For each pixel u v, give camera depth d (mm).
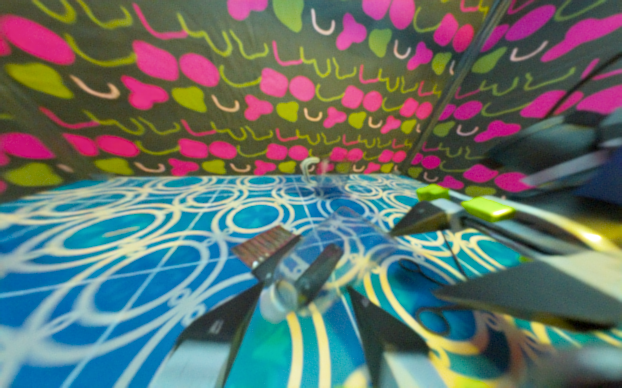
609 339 159
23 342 121
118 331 132
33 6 241
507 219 102
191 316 146
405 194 508
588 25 301
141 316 143
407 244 272
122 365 114
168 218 281
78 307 145
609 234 73
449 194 150
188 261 201
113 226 250
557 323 65
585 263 68
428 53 443
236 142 458
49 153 338
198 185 430
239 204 351
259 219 303
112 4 258
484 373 127
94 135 360
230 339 65
